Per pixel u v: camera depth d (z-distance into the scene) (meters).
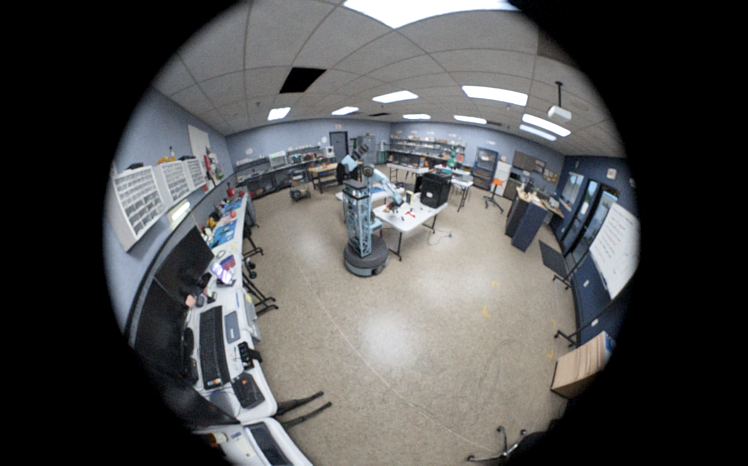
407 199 2.110
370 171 1.259
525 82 0.497
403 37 0.567
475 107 2.253
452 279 1.697
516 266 1.713
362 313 1.400
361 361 0.993
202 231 1.031
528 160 3.109
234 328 0.434
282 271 1.838
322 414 0.553
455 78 1.228
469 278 1.677
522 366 0.583
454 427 0.363
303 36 0.437
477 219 2.967
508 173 3.902
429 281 1.705
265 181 4.803
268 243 2.353
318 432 0.397
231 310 0.515
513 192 3.997
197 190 1.096
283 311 1.351
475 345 0.974
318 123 5.078
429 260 2.002
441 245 2.260
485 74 0.814
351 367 0.943
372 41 0.664
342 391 0.754
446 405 0.568
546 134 1.512
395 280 1.748
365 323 1.308
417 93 2.276
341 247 2.273
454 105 2.595
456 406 0.534
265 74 0.869
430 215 1.847
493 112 2.105
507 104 1.355
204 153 1.312
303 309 1.403
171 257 0.340
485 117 2.762
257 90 1.195
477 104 2.016
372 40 0.646
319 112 3.927
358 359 1.008
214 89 0.557
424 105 3.180
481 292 1.473
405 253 2.139
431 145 6.460
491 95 1.323
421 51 0.768
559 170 2.247
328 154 5.756
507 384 0.513
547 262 1.610
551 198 2.539
